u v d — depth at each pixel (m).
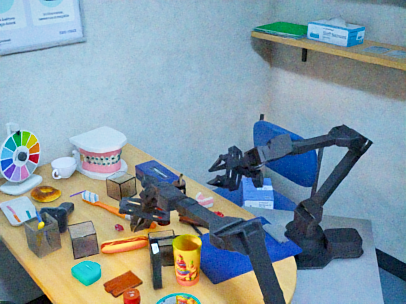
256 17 2.624
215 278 1.419
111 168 1.967
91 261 1.457
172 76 2.387
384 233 2.550
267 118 2.963
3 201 1.822
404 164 2.347
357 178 2.580
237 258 1.501
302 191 2.914
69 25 1.958
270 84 2.864
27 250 1.553
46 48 1.934
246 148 2.929
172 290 1.380
